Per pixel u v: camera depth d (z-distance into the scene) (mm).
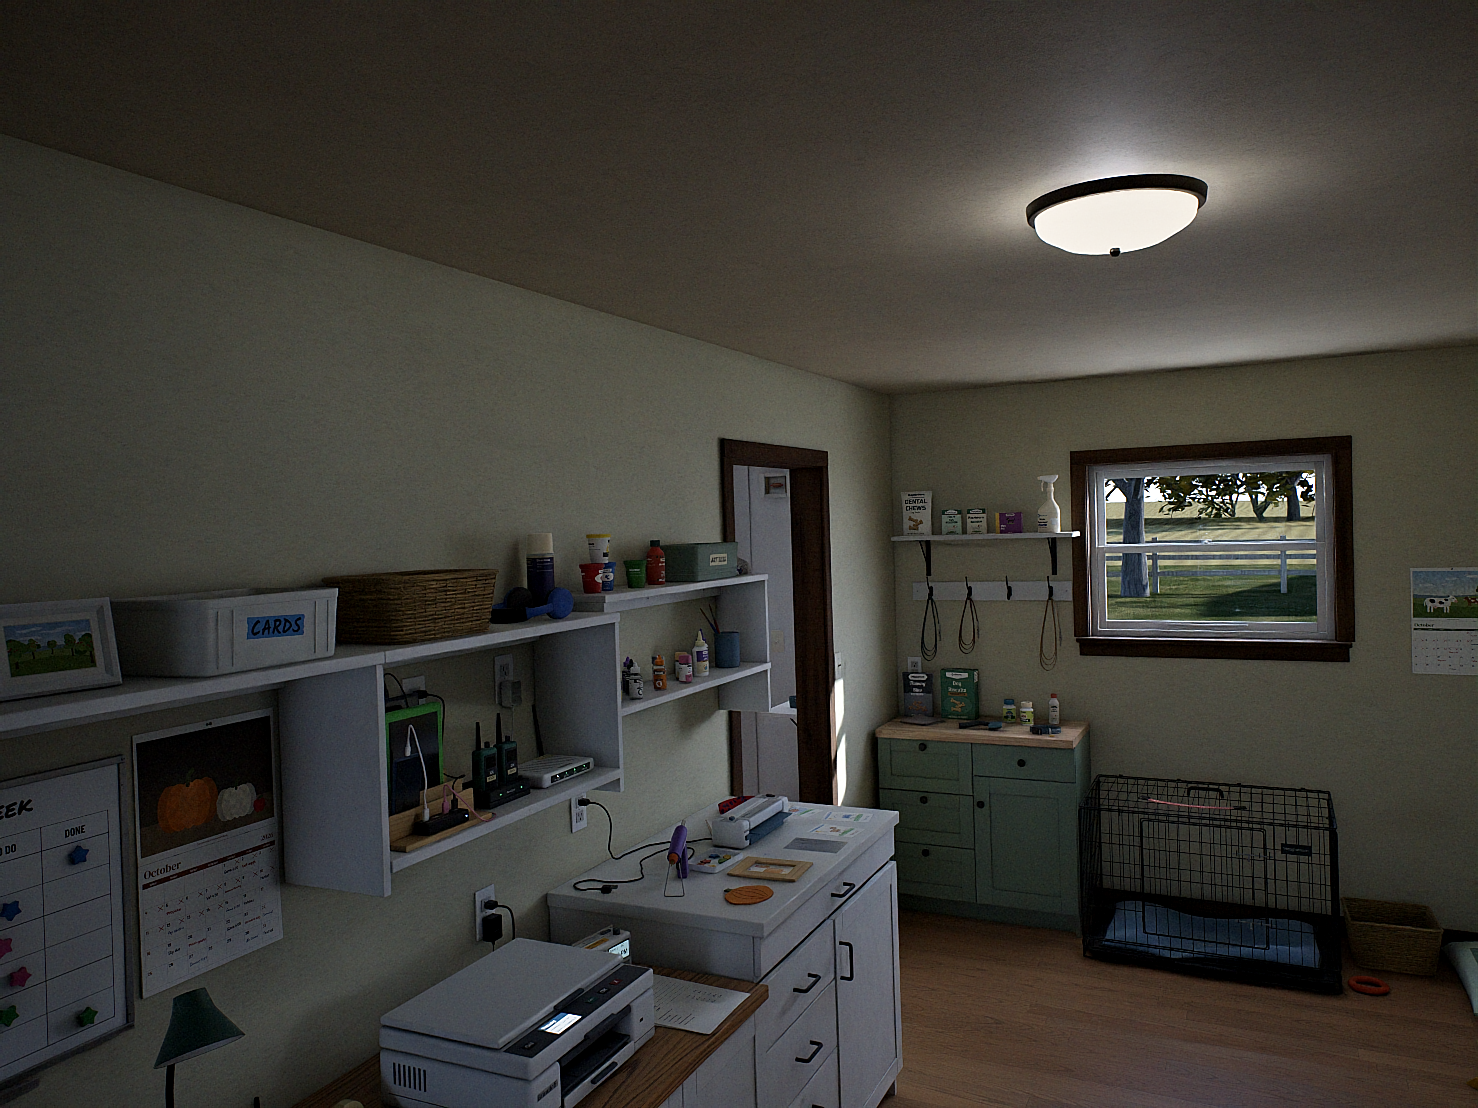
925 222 2299
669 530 3463
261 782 2054
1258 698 4835
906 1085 3593
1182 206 2074
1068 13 1366
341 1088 2165
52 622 1581
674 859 2768
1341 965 4157
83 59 1418
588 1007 2137
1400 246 2682
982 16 1365
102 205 1804
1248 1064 3678
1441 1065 3653
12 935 1652
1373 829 4667
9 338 1668
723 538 3804
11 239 1675
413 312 2443
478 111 1618
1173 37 1447
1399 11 1403
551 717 2791
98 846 1770
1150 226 2097
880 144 1812
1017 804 4865
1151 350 4262
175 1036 1634
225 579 1995
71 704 1480
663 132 1725
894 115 1685
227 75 1473
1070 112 1700
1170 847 5014
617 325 3208
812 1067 2868
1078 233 2137
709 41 1407
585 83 1527
